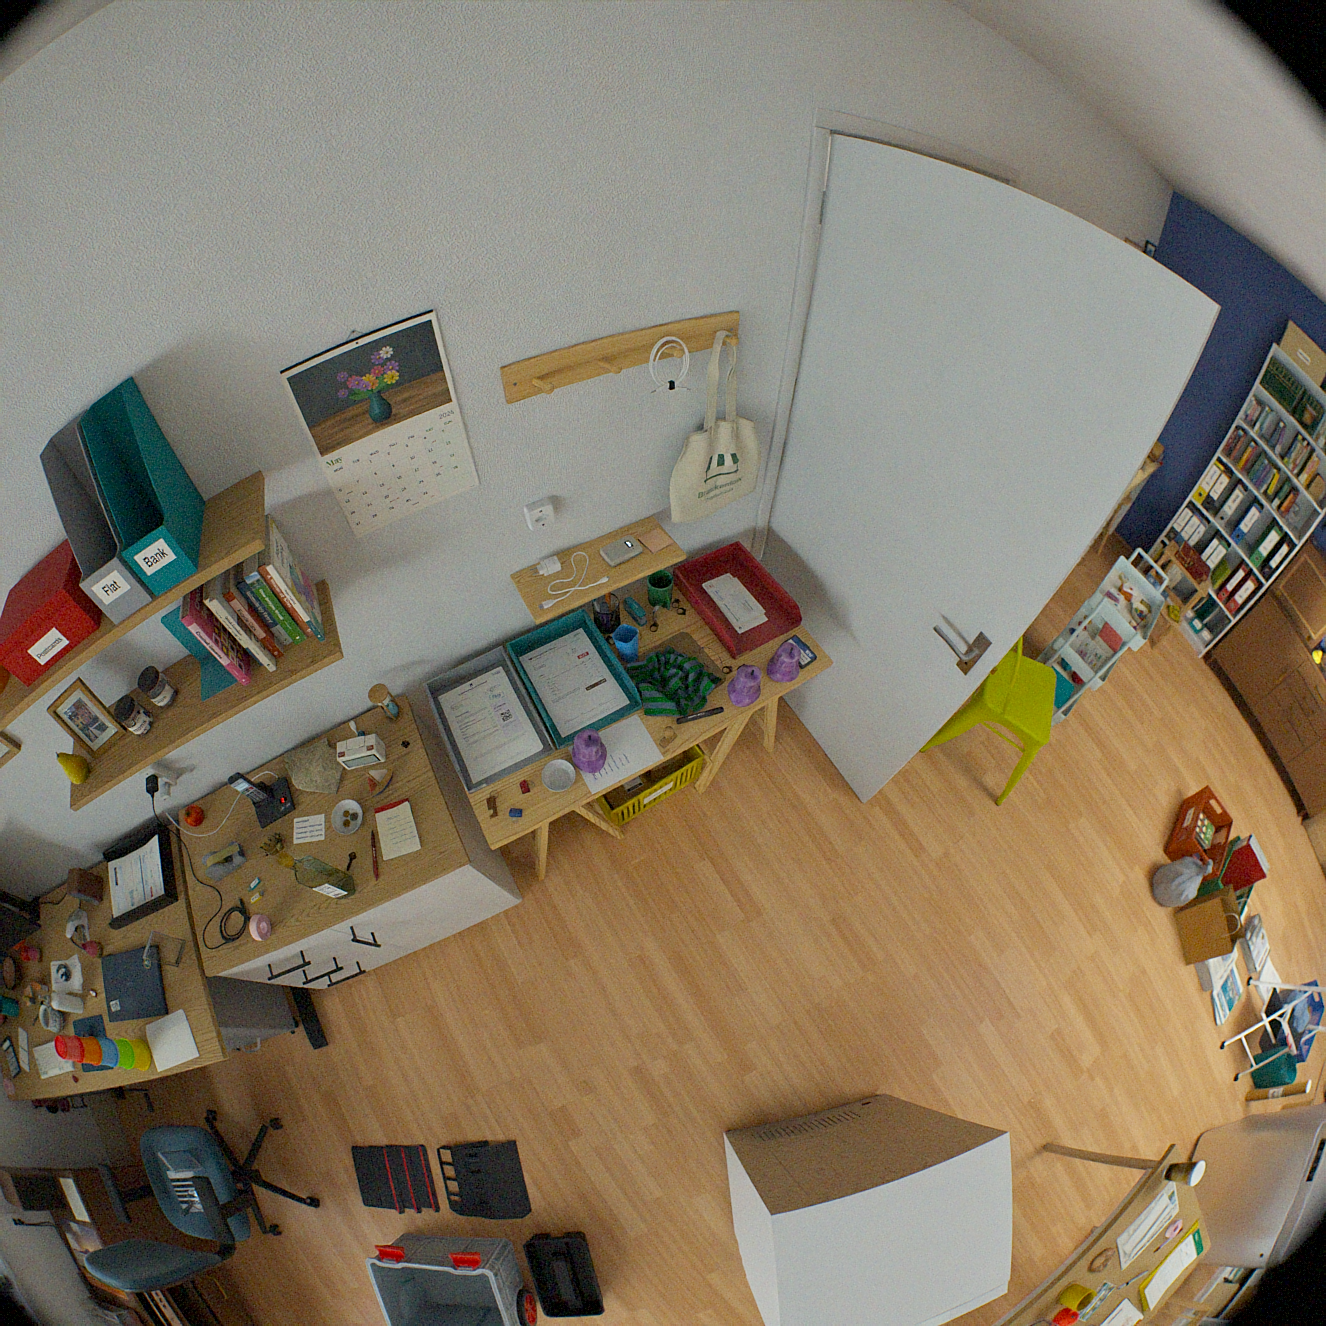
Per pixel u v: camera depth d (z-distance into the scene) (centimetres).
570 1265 106.5
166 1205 70.0
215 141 35.8
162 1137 88.1
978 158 88.3
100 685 88.3
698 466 134.0
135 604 64.9
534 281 84.6
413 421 94.7
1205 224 107.8
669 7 45.4
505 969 174.0
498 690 153.0
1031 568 95.8
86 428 50.3
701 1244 113.8
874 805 203.0
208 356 62.2
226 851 118.4
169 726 89.9
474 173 62.8
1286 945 119.0
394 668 144.2
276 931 112.6
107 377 51.8
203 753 123.5
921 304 88.4
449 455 105.0
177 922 112.2
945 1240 59.5
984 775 206.2
